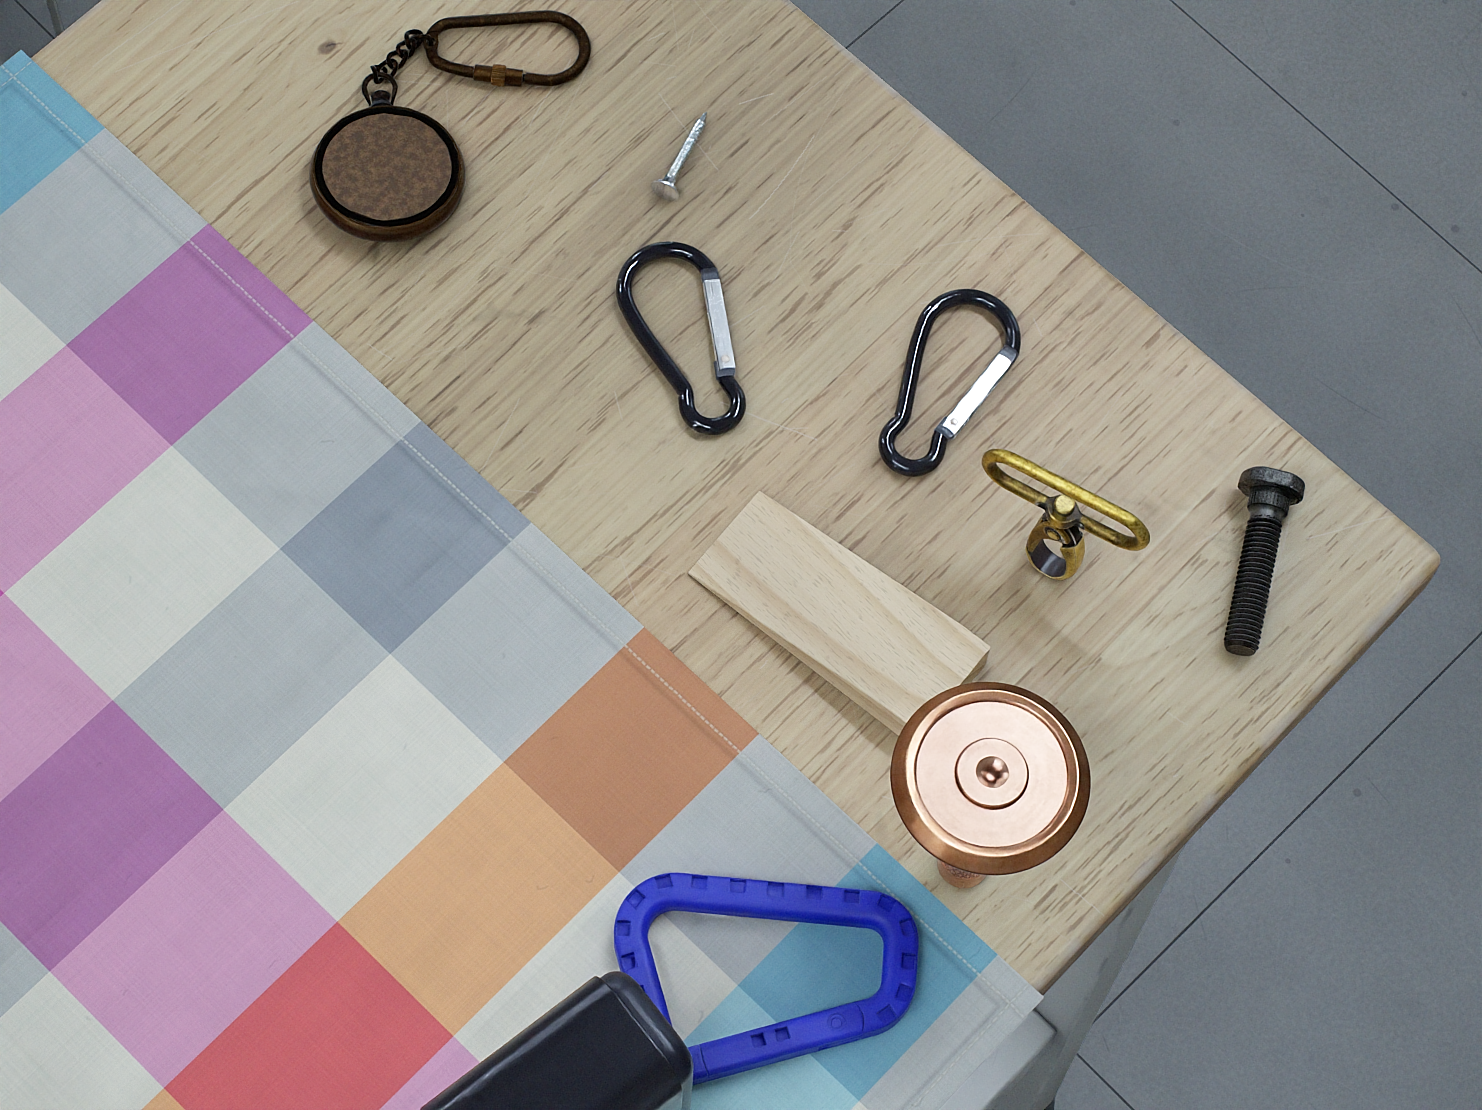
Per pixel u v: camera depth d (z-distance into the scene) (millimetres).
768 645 904
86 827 876
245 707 890
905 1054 862
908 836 885
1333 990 1558
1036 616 911
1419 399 1679
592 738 892
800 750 893
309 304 938
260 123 960
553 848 879
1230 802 1592
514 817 882
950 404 935
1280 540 923
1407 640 1628
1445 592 1639
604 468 923
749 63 974
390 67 963
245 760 885
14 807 877
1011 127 1729
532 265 946
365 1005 861
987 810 811
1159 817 890
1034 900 880
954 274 951
